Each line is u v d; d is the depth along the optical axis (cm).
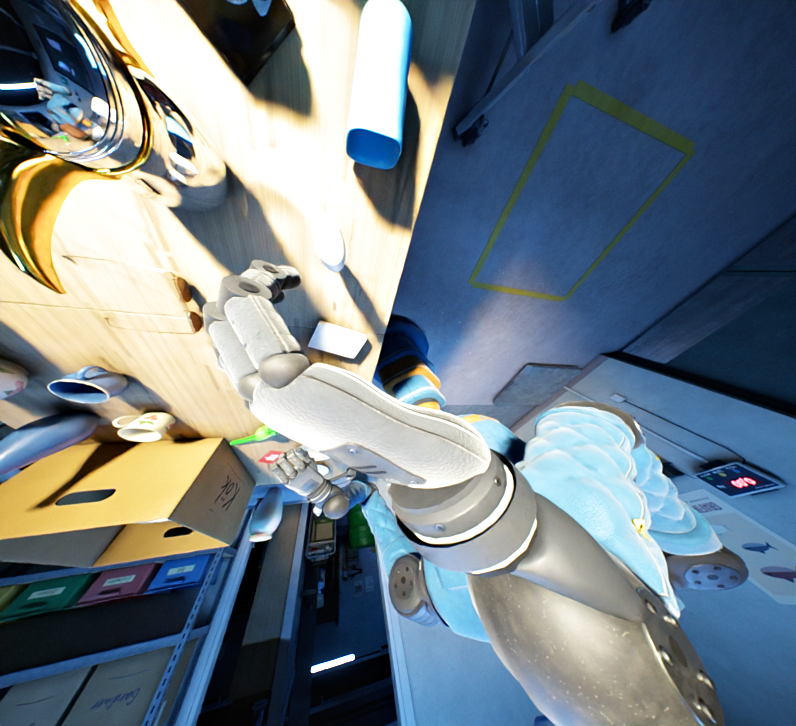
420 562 43.7
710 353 147.4
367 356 46.7
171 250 27.9
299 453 44.9
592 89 76.2
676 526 26.5
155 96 15.0
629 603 6.1
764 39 74.3
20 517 37.8
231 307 6.8
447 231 101.9
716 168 100.8
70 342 34.3
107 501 41.7
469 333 151.1
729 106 85.6
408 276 114.6
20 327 31.6
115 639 126.4
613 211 107.4
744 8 68.9
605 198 102.5
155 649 106.5
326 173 25.0
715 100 83.6
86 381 34.2
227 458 62.0
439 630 148.8
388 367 102.3
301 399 6.1
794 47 76.8
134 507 41.3
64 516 38.7
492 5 61.4
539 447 16.1
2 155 11.0
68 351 35.3
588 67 72.5
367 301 37.4
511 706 125.4
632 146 89.8
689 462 142.1
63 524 37.6
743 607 120.5
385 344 117.5
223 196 23.0
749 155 99.1
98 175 15.3
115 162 13.9
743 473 119.6
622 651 5.7
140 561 134.5
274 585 243.2
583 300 146.0
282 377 6.1
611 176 96.4
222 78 19.4
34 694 94.1
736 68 78.3
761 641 115.0
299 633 323.0
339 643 599.6
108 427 49.8
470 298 130.6
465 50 66.2
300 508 323.4
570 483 11.8
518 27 50.4
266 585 242.2
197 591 148.8
